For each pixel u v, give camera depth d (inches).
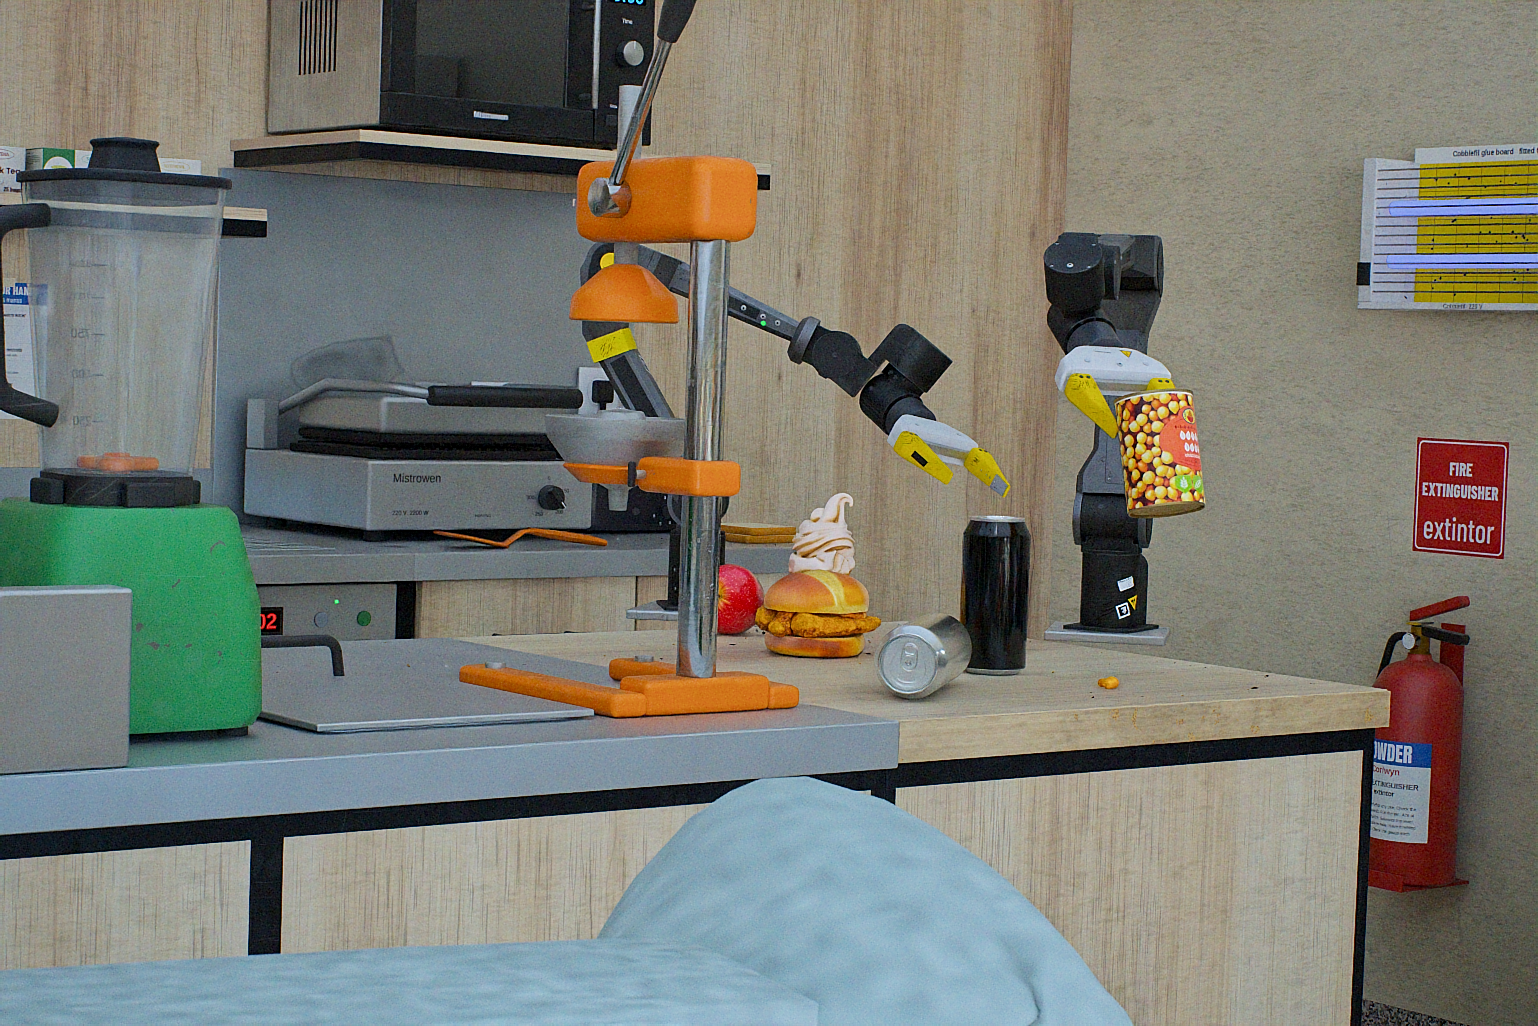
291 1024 30.67
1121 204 226.18
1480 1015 199.14
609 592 176.58
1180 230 221.22
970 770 99.74
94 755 79.64
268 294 188.23
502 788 87.53
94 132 180.94
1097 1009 34.70
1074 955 35.78
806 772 94.60
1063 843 102.83
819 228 216.14
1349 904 112.29
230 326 186.72
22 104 177.98
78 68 180.04
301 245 189.46
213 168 186.01
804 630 115.37
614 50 184.68
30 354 179.15
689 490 96.13
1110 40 227.06
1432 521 202.26
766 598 117.08
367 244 192.41
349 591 165.95
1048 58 228.98
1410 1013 203.95
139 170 86.62
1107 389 112.40
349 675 101.51
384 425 177.14
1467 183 197.51
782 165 213.69
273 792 82.84
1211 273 218.71
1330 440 209.57
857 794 40.63
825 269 216.72
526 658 112.34
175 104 184.14
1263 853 109.15
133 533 84.92
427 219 195.06
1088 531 128.10
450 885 87.50
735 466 96.89
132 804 80.21
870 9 217.81
